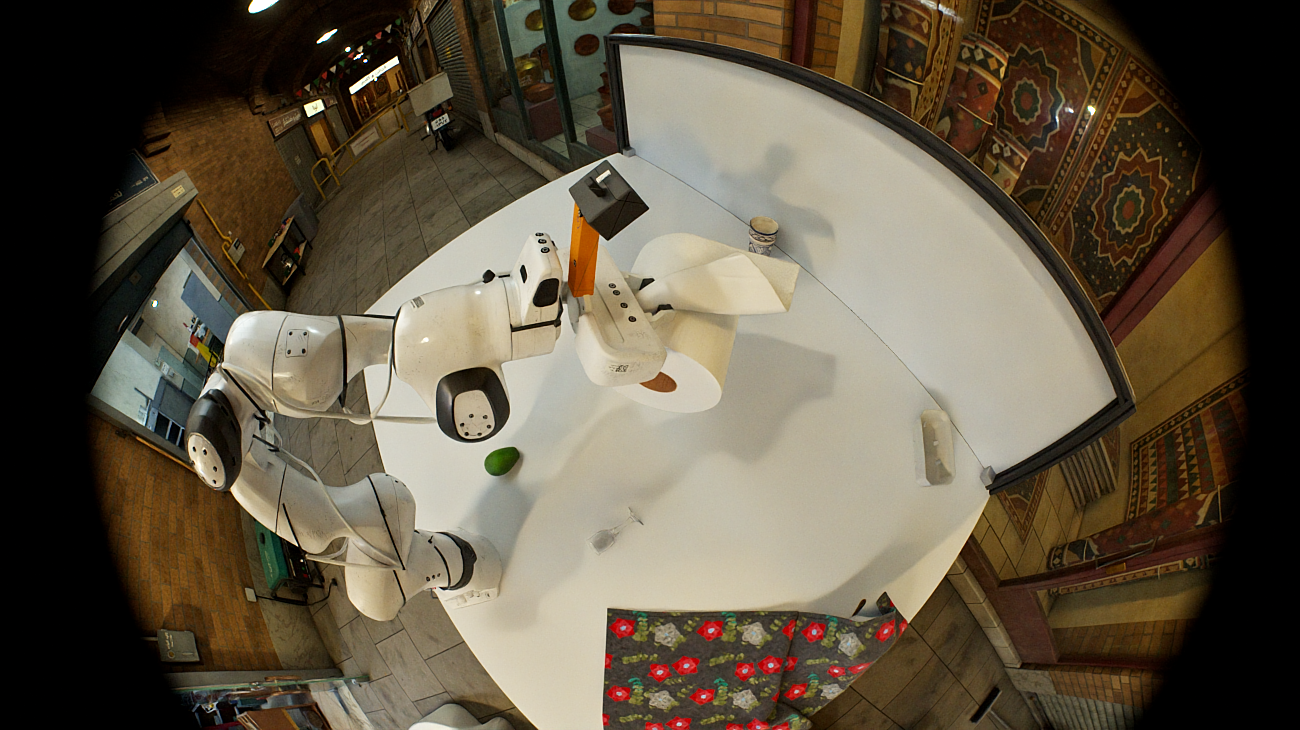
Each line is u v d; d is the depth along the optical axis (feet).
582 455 2.533
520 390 2.775
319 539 0.794
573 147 6.130
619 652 1.879
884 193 1.962
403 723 2.342
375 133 11.431
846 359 2.797
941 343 2.247
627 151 4.157
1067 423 1.175
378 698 2.511
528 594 2.074
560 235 3.561
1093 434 0.850
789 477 2.406
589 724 1.569
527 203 3.906
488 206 7.877
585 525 2.311
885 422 2.537
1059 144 1.766
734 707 1.622
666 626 1.969
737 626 1.945
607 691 1.722
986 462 2.199
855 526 2.204
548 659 1.840
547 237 1.058
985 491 2.150
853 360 2.791
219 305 3.153
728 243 3.400
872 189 2.031
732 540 2.236
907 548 2.067
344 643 2.997
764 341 2.892
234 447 0.380
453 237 7.434
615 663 1.837
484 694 3.194
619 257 3.357
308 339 0.674
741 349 2.866
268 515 0.563
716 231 3.484
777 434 2.550
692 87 2.648
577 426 2.631
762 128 2.459
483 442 2.587
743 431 2.572
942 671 2.807
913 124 1.289
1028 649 1.705
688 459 2.500
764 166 2.777
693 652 1.871
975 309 1.782
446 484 2.429
